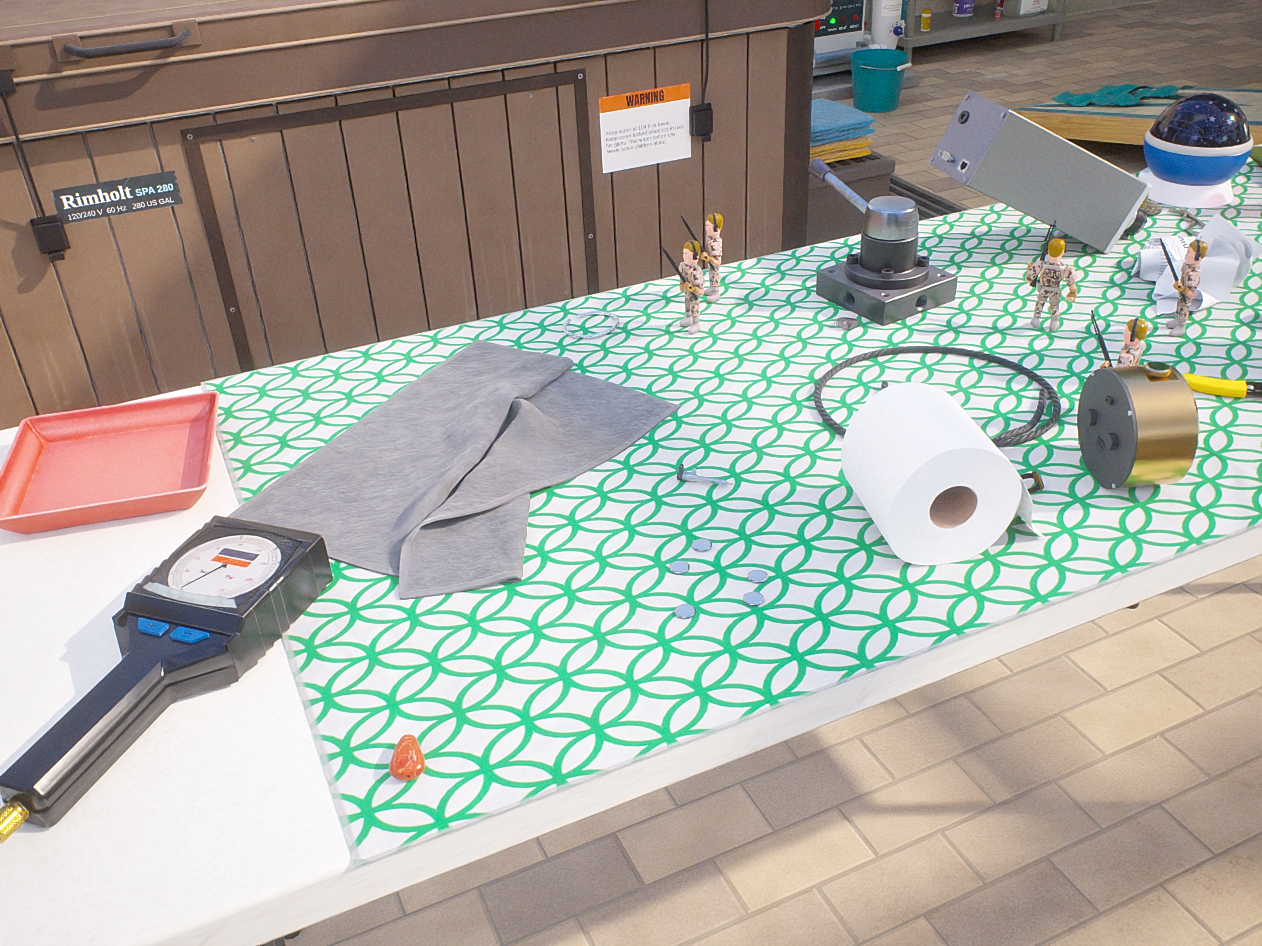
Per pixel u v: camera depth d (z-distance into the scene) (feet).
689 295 4.042
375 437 3.564
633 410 3.640
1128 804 5.310
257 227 6.903
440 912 4.972
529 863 5.170
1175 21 18.650
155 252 6.723
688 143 7.856
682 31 7.354
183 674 2.575
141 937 2.098
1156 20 18.766
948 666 2.740
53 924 2.127
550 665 2.663
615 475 3.337
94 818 2.336
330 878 2.211
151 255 6.722
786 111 8.061
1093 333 3.977
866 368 3.829
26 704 2.629
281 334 7.280
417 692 2.605
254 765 2.441
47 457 3.508
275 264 7.054
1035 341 3.944
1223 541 2.994
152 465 3.443
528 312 4.316
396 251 7.342
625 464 3.386
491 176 7.373
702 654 2.673
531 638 2.746
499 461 3.337
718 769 5.593
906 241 4.080
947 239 4.754
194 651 2.582
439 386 3.827
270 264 7.041
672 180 7.941
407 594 2.894
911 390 2.985
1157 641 6.233
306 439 3.586
